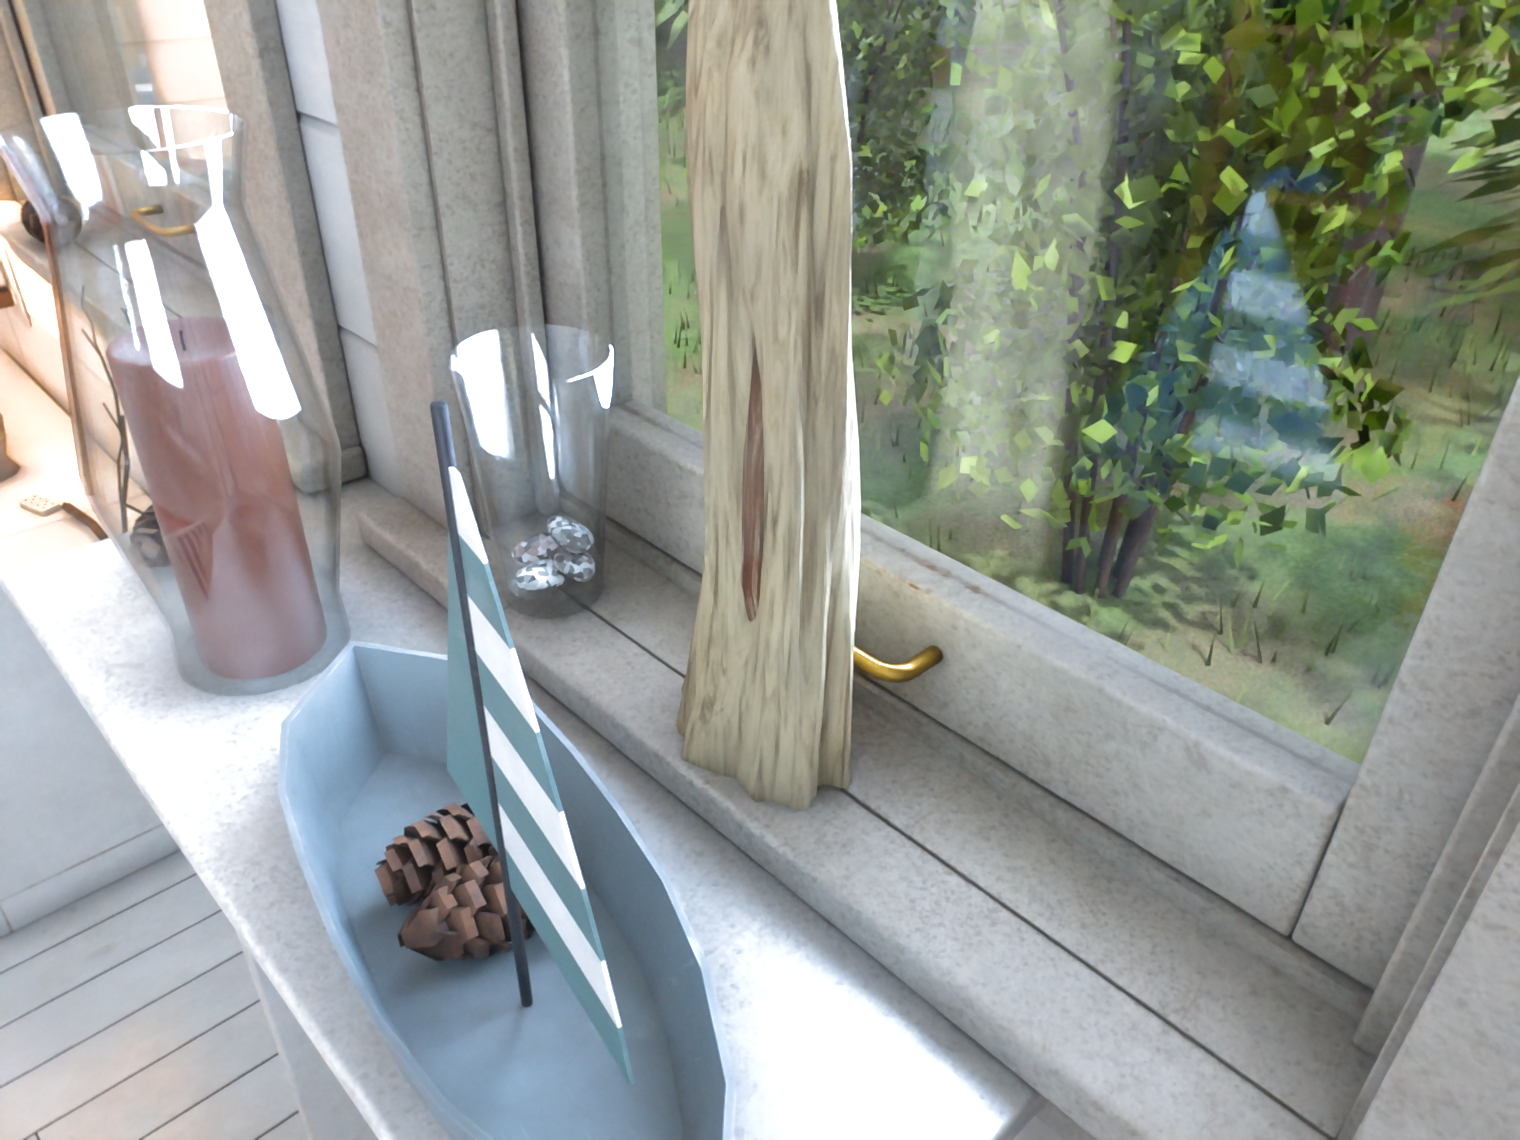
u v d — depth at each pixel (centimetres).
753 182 39.5
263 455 58.8
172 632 67.8
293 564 62.7
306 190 73.3
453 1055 44.2
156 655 65.9
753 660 50.9
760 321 42.3
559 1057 44.2
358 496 82.1
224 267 107.7
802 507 44.9
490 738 38.0
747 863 53.3
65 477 145.0
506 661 33.4
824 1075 44.2
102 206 130.2
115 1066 138.2
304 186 73.2
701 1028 41.2
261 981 105.5
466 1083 43.2
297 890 51.4
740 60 38.1
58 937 154.0
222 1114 133.3
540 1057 44.2
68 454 150.3
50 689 144.6
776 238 40.1
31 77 131.0
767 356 42.8
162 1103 134.2
